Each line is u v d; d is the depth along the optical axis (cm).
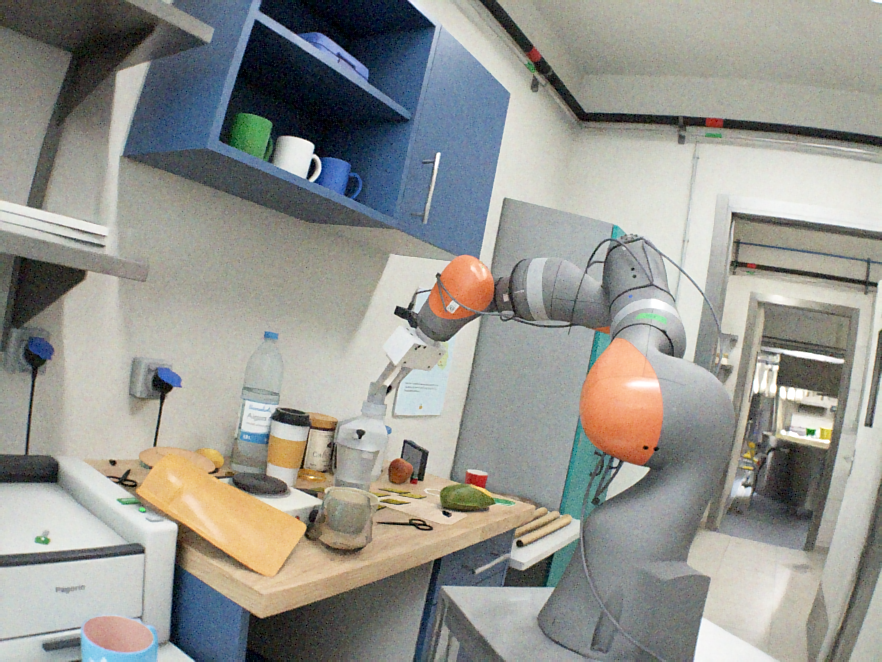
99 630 63.8
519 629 87.3
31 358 90.5
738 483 864.9
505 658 77.0
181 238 125.2
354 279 177.4
